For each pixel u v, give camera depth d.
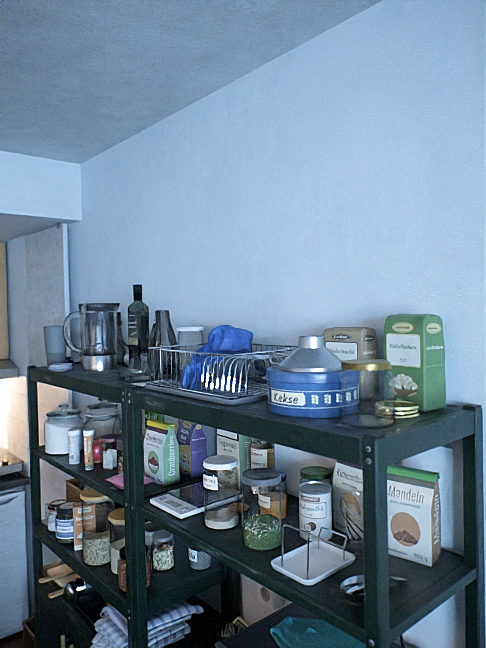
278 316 1.482
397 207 1.180
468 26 1.045
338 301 1.317
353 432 0.867
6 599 2.844
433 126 1.109
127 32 1.306
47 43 1.350
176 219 1.860
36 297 2.759
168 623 1.541
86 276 2.448
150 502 1.394
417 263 1.147
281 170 1.455
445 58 1.084
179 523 1.269
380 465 0.809
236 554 1.102
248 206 1.565
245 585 1.631
